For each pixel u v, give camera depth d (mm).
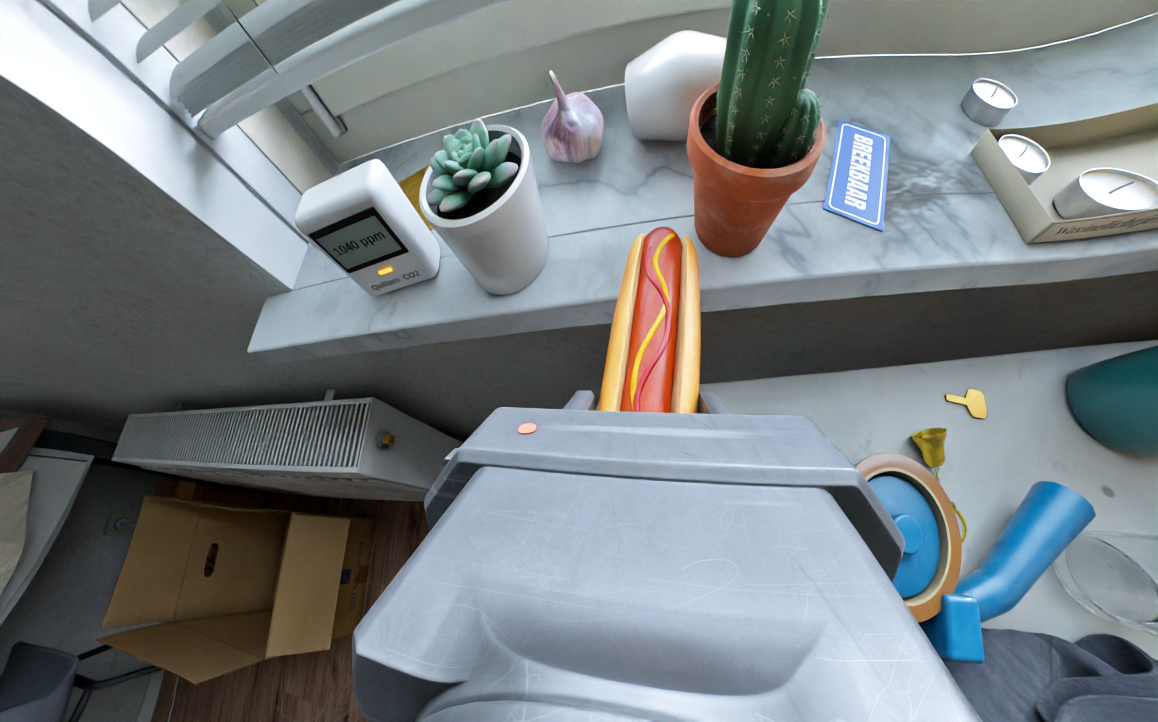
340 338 271
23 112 146
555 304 234
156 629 691
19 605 763
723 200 177
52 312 322
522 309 238
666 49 215
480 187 178
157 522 755
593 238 247
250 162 264
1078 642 173
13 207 197
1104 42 217
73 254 241
